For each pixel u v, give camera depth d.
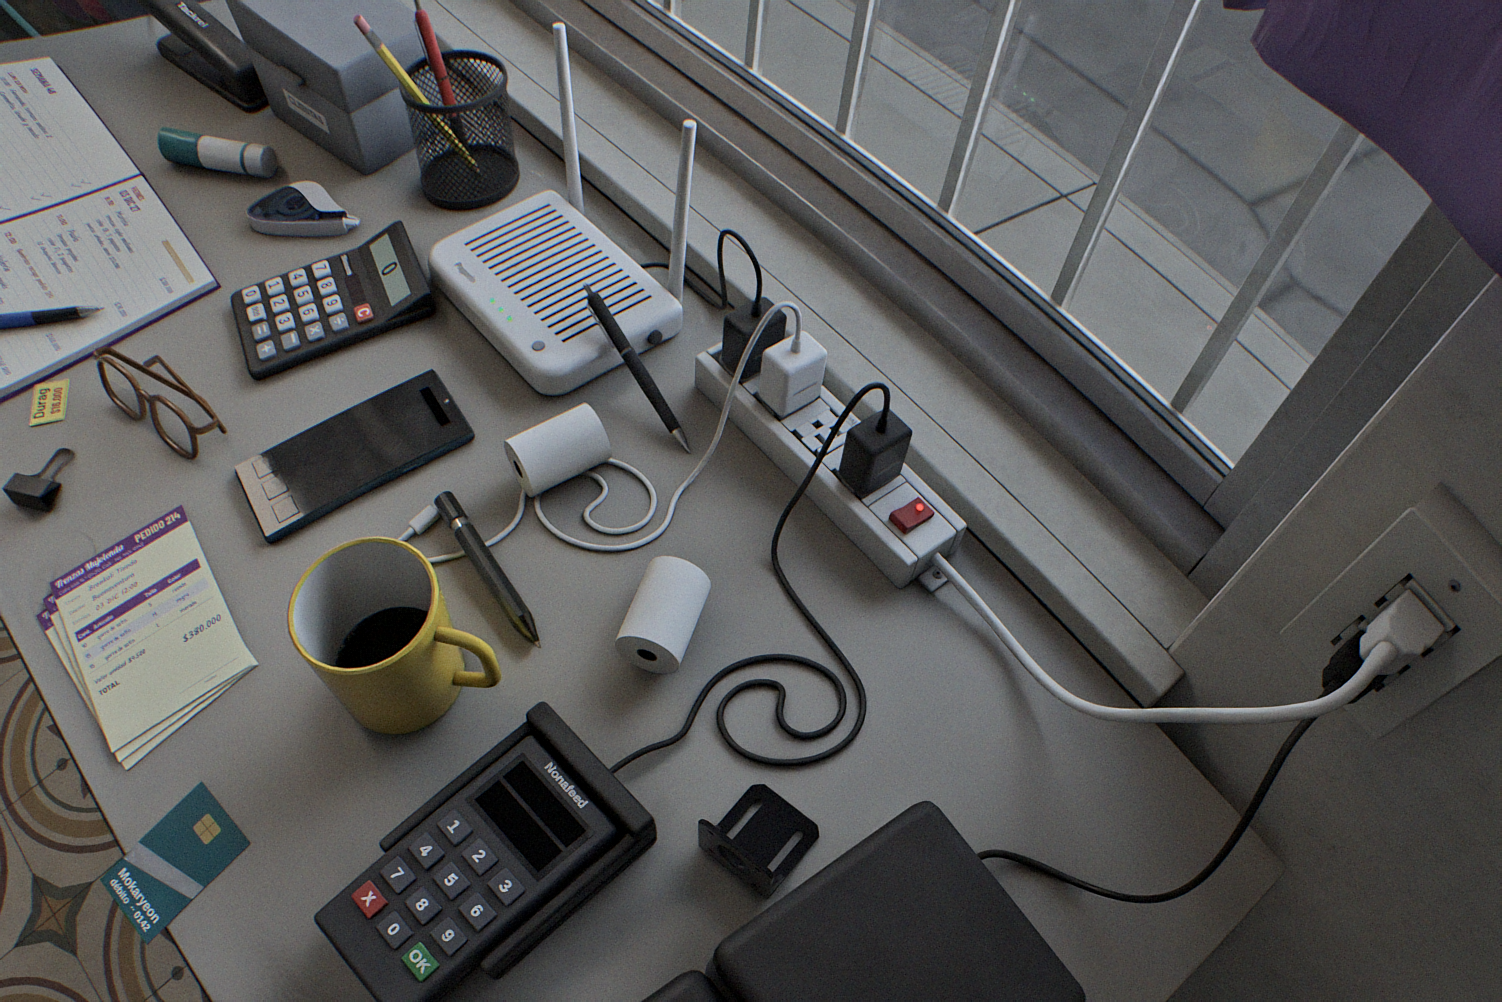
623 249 0.691
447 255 0.629
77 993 1.145
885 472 0.602
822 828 0.574
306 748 0.537
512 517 0.604
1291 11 0.273
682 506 0.626
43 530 0.546
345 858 0.522
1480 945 0.557
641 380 0.622
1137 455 0.642
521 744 0.523
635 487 0.625
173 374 0.572
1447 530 0.389
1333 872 0.631
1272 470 0.570
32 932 1.155
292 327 0.611
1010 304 0.641
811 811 0.576
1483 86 0.250
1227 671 0.594
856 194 0.672
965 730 0.609
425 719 0.541
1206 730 0.646
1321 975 0.712
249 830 0.516
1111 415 0.642
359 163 0.671
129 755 0.514
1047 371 0.653
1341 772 0.569
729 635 0.602
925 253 0.665
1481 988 0.578
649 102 0.716
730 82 0.676
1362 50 0.268
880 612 0.625
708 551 0.618
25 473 0.556
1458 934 0.568
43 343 0.581
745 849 0.560
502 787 0.513
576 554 0.603
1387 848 0.576
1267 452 0.564
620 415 0.641
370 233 0.663
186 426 0.551
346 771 0.537
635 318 0.633
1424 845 0.549
